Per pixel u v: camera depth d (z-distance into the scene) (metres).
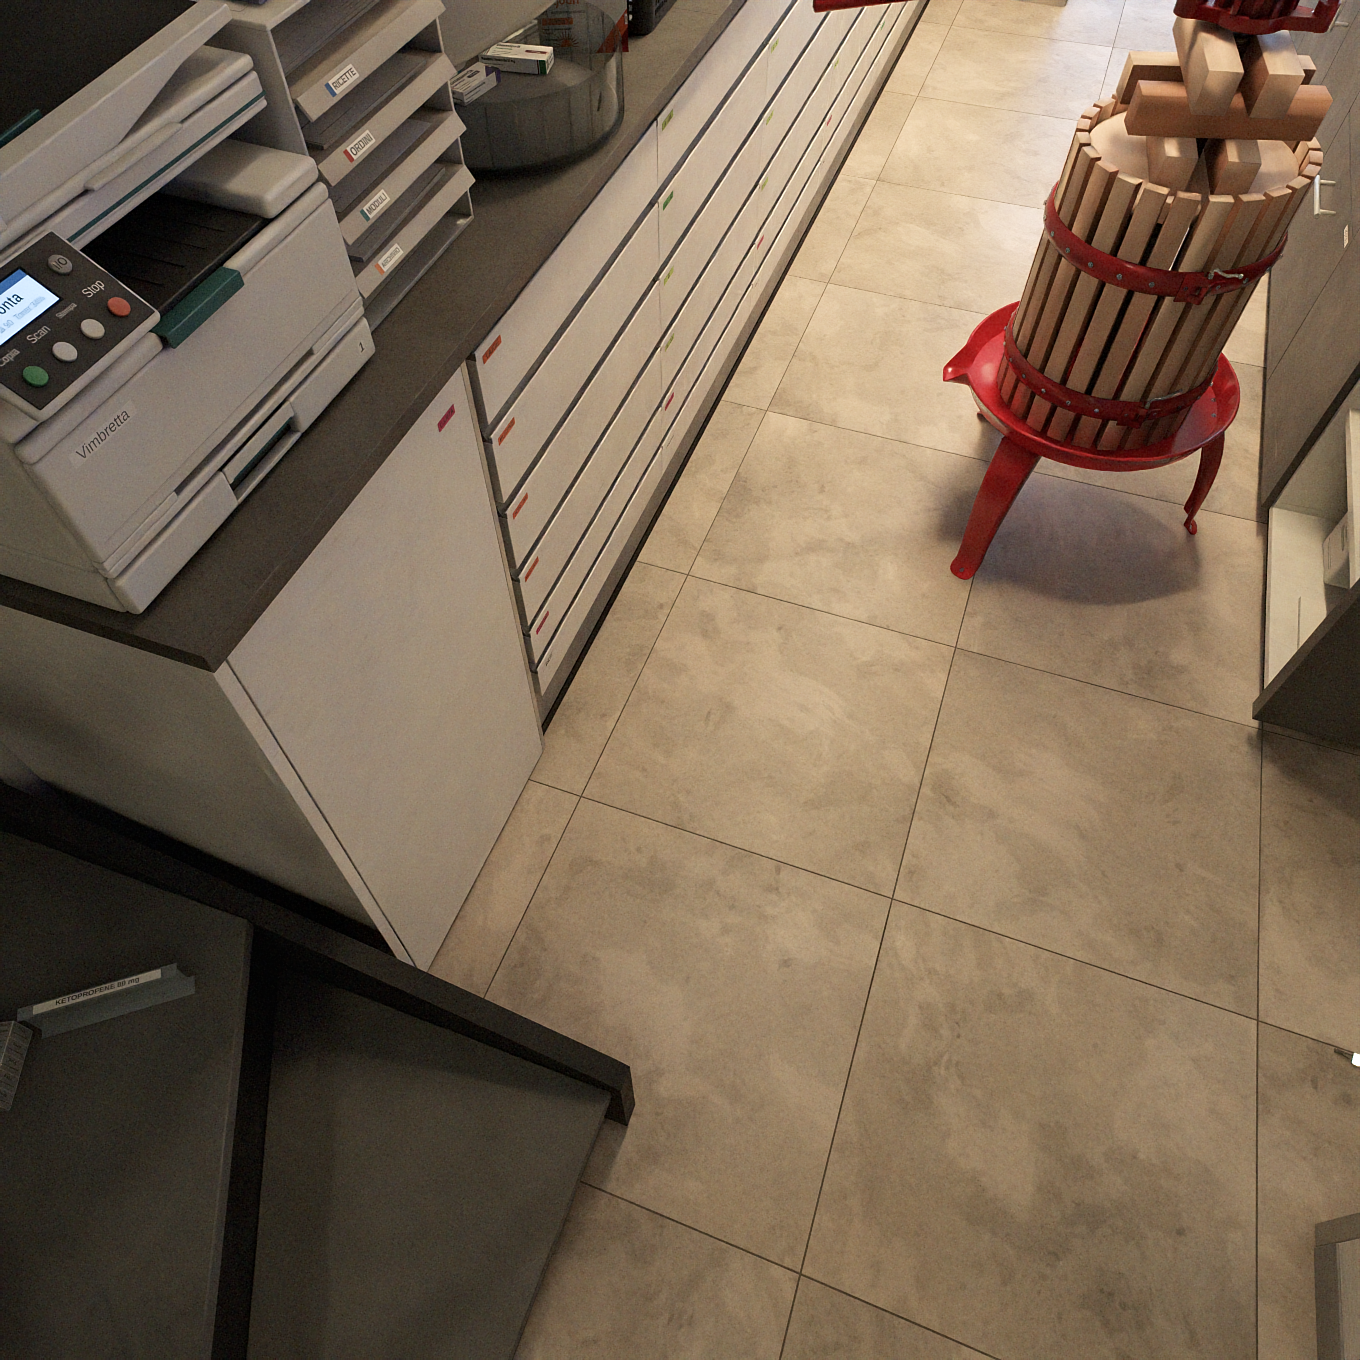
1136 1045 1.596
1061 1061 1.580
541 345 1.386
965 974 1.661
